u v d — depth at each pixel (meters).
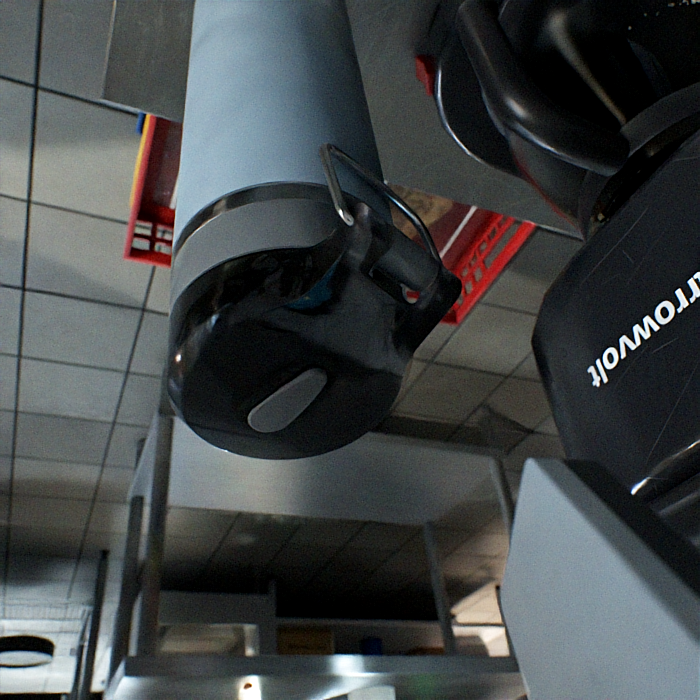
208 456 2.056
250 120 0.227
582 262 0.231
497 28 0.271
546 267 1.860
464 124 0.386
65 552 3.034
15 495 2.575
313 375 0.198
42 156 1.429
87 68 1.288
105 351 1.956
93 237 1.617
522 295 1.943
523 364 2.220
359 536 3.224
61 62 1.274
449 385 2.275
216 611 3.118
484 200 0.479
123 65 0.375
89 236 1.613
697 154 0.197
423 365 2.168
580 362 0.225
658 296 0.198
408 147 0.437
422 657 1.690
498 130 0.392
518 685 1.894
